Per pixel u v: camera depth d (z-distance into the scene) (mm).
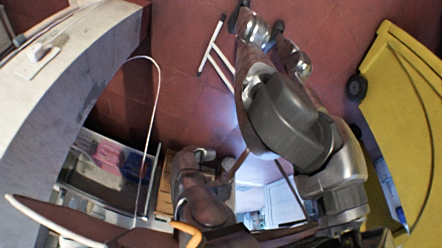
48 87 157
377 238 94
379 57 517
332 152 144
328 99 994
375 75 567
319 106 313
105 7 362
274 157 190
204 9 607
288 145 158
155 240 189
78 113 287
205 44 755
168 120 1287
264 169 2137
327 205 138
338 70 777
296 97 138
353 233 110
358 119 1154
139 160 1438
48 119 171
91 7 323
